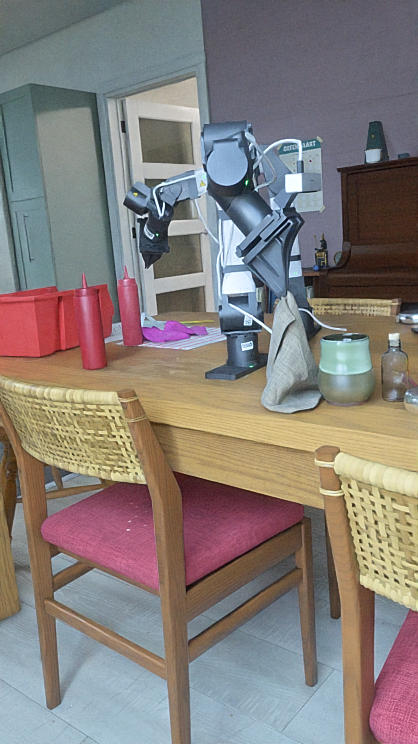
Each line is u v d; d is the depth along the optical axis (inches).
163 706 56.30
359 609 28.57
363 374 36.51
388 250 129.60
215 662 61.53
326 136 149.23
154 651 63.94
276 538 51.41
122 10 179.30
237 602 71.23
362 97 141.88
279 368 37.65
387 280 119.93
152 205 60.79
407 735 29.00
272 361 38.62
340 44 142.40
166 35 171.67
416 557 24.61
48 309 63.00
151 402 43.18
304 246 159.24
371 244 132.28
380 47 137.07
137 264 205.19
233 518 50.84
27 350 63.47
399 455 31.50
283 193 36.31
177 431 42.88
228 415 38.66
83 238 192.83
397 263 126.55
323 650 61.96
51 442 47.04
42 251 187.22
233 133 37.28
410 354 50.18
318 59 146.37
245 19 155.82
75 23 191.71
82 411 41.23
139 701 57.16
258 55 155.73
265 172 58.56
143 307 212.59
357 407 36.92
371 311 75.92
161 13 171.14
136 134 198.01
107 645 49.84
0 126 186.34
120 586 76.59
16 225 191.88
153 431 40.59
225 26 159.74
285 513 52.15
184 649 44.56
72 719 55.65
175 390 44.77
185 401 41.53
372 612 29.85
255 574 49.61
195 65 167.77
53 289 72.82
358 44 139.88
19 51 210.27
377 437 32.11
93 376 51.92
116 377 50.78
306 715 53.88
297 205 157.90
